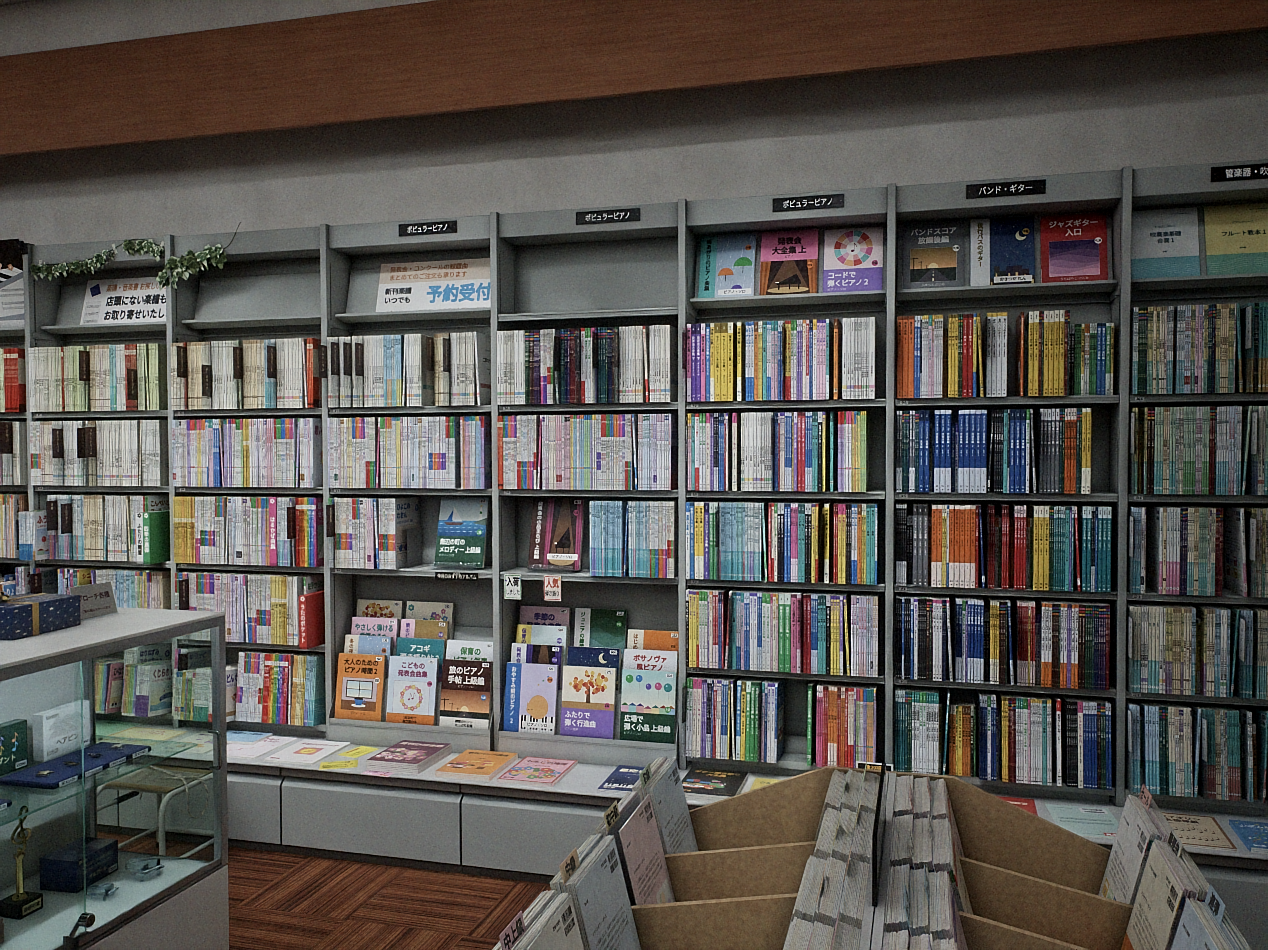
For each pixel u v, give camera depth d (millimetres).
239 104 4472
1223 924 1603
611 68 4016
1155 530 3705
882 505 4115
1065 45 3574
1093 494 3711
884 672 4001
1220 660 3601
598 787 3897
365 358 4464
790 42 3827
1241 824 3493
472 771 4058
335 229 4529
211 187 4941
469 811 4019
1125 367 3664
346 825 4169
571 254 4436
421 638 4550
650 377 4123
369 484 4479
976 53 3653
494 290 4307
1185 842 3359
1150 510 3788
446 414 4619
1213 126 3779
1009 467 3768
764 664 4034
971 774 3846
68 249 4917
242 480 4650
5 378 4985
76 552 4910
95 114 4675
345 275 4670
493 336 4314
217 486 4689
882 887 1734
